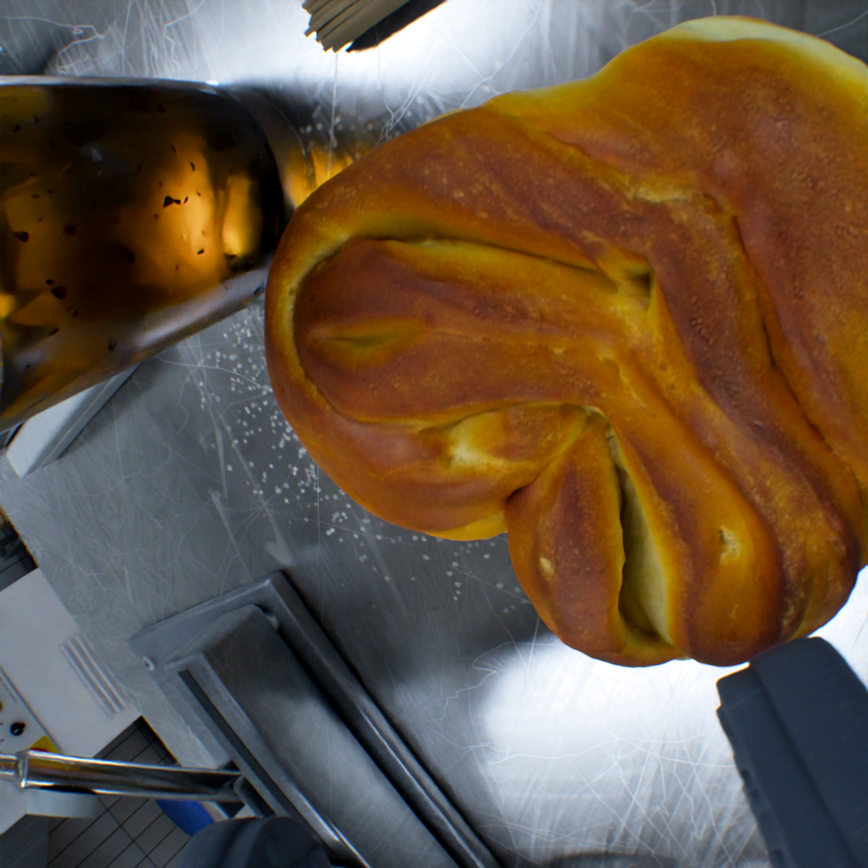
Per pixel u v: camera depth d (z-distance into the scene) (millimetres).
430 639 236
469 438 139
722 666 140
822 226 98
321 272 144
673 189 106
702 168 104
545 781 238
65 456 309
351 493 167
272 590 252
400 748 262
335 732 255
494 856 274
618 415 126
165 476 273
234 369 230
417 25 157
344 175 142
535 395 127
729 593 134
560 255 121
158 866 2245
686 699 195
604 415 135
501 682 228
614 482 137
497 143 119
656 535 133
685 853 221
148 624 331
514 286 123
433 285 126
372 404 143
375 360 140
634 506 142
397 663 249
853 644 163
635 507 142
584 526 134
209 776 265
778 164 98
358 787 251
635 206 108
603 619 144
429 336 131
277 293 155
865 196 97
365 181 137
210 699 236
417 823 263
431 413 137
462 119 127
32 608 1691
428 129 131
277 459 237
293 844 64
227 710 233
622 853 236
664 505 127
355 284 137
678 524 127
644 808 221
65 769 225
